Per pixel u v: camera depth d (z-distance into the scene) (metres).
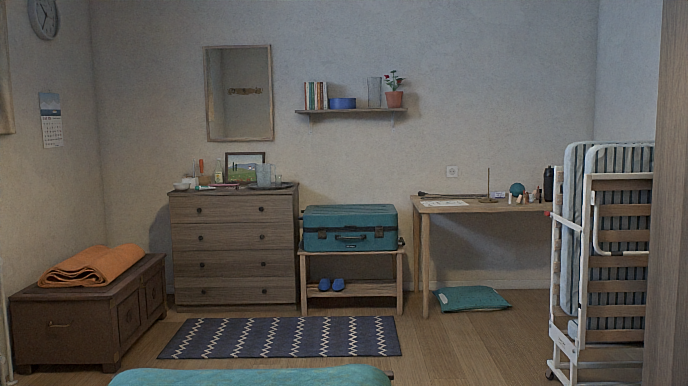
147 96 4.195
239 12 4.103
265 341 3.424
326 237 3.755
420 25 4.098
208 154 4.247
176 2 4.100
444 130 4.198
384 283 4.091
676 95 2.119
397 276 3.809
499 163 4.226
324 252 3.784
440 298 4.018
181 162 4.258
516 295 4.196
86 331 3.015
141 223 4.327
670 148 2.165
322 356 3.200
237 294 3.915
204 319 3.798
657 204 2.264
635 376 2.900
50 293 3.026
